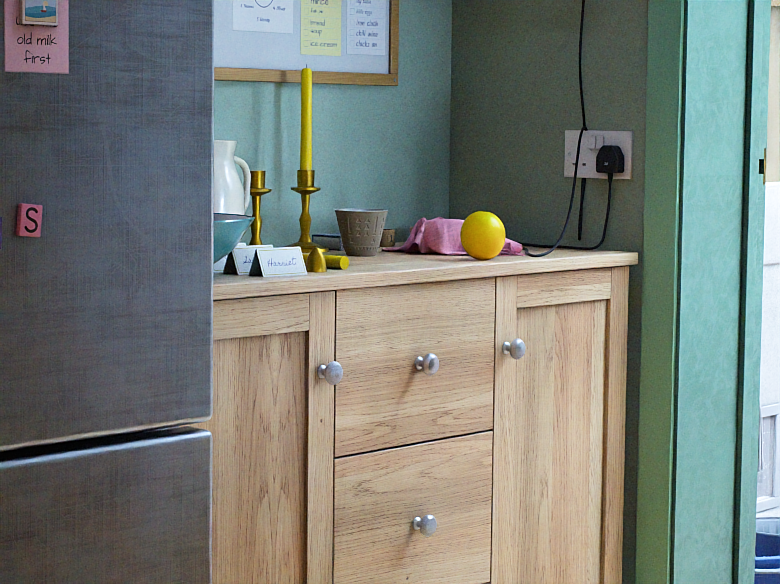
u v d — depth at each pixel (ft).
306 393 9.421
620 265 11.261
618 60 11.523
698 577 11.683
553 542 11.052
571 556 11.193
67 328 7.325
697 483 11.606
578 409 11.150
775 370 15.323
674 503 11.444
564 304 10.981
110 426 7.516
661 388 11.414
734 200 11.710
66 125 7.258
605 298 11.235
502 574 10.668
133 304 7.563
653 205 11.352
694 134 11.331
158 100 7.591
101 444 7.534
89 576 7.486
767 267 15.128
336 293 9.515
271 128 11.184
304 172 11.042
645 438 11.481
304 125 11.039
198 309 7.825
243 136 11.020
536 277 10.725
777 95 20.502
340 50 11.533
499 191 12.158
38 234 7.158
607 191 11.627
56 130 7.224
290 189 11.334
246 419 9.141
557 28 11.798
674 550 11.463
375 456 9.809
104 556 7.536
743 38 11.667
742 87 11.695
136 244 7.555
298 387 9.392
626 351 11.431
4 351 7.110
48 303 7.249
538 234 11.979
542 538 10.970
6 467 7.157
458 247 10.983
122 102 7.455
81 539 7.444
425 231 10.968
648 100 11.334
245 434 9.142
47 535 7.317
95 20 7.329
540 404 10.873
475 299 10.332
